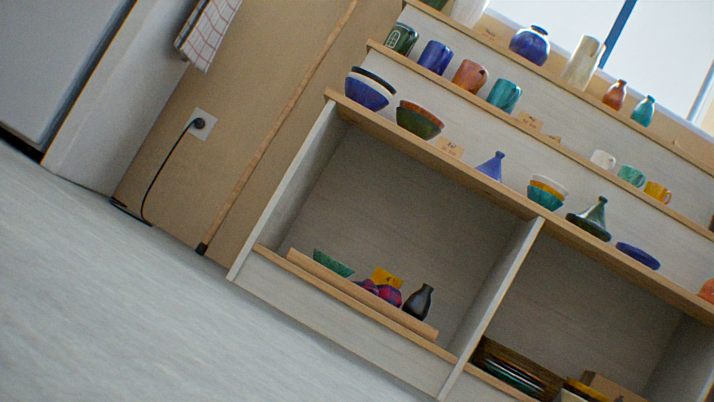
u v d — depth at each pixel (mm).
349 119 2475
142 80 2501
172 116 2848
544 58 2743
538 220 2286
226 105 2849
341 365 1721
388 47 2603
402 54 2608
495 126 2519
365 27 2872
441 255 2766
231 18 2678
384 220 2783
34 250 924
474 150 2512
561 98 2689
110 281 1048
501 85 2584
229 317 1435
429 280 2757
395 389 1858
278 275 2308
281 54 2866
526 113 2549
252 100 2849
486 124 2520
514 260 2275
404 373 2270
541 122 2548
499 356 2537
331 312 2294
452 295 2750
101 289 949
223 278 2239
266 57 2866
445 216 2781
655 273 2250
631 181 2537
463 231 2774
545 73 2689
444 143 2342
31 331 587
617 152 2665
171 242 2430
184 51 2491
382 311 2294
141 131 2717
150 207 2812
